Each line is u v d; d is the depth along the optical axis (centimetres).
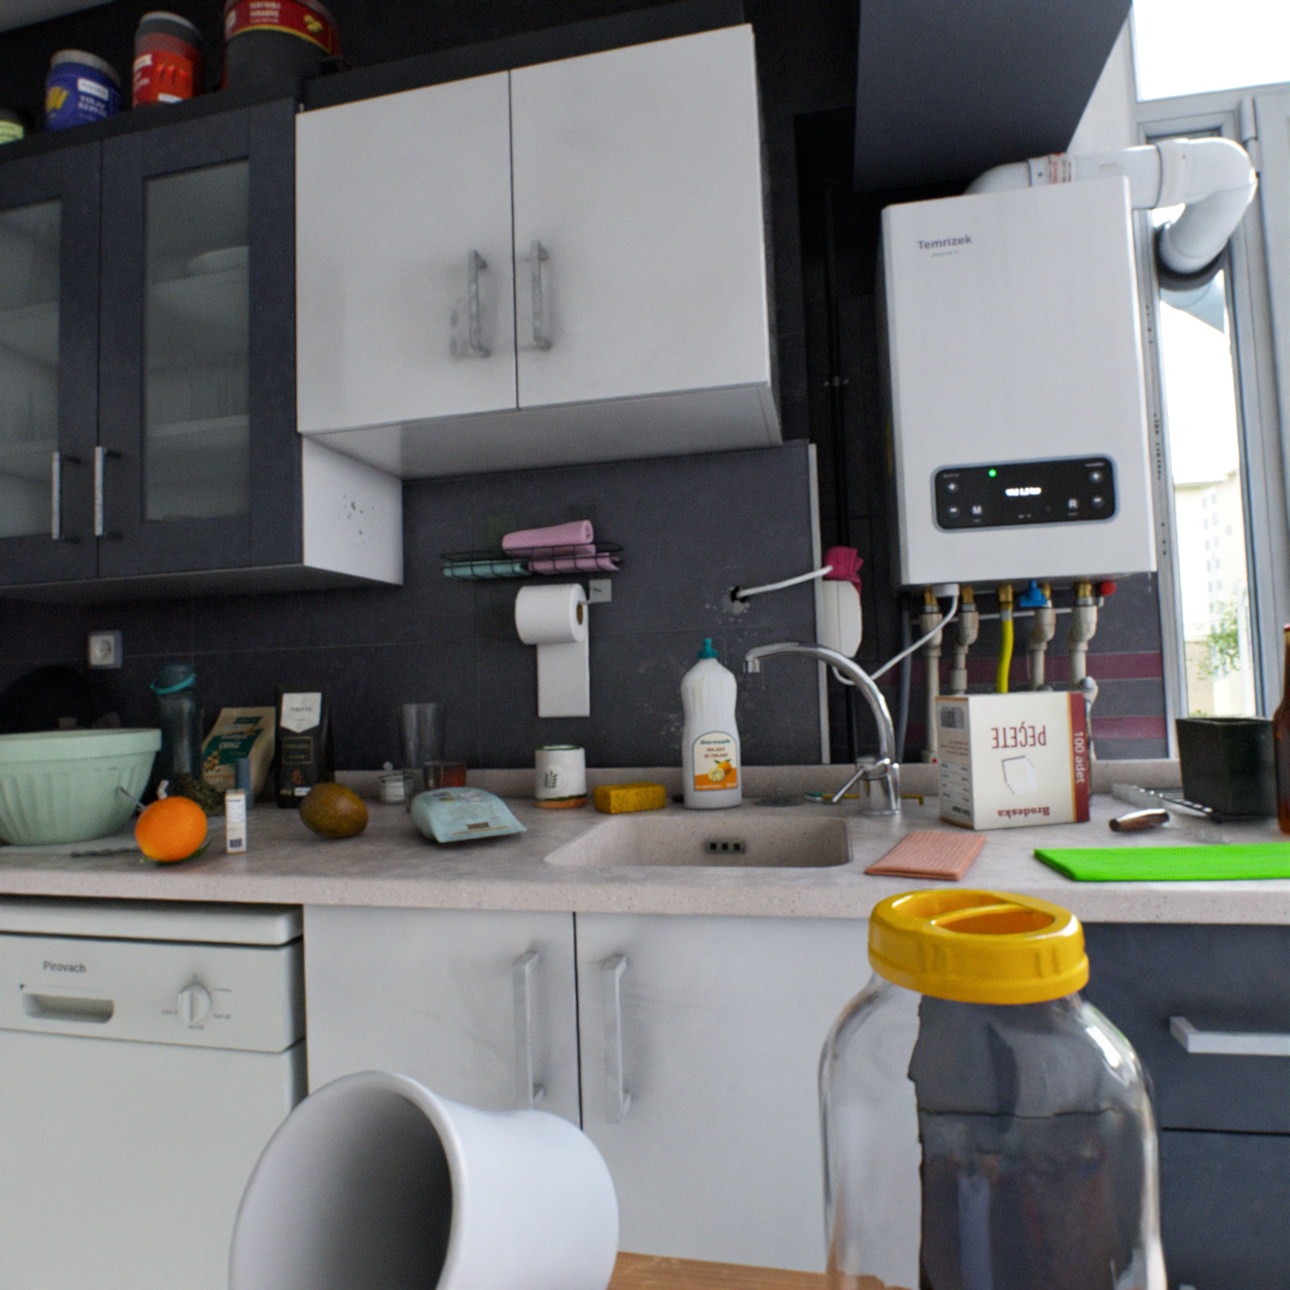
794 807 126.7
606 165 116.8
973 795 103.3
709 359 112.7
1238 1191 72.4
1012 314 133.4
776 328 141.4
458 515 154.5
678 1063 83.3
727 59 113.7
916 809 120.7
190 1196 94.0
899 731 156.7
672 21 117.9
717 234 113.1
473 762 152.1
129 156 134.3
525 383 118.2
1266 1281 71.6
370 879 89.0
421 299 122.1
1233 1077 72.9
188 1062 94.6
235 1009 93.1
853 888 78.6
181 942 96.3
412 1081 27.2
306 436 127.6
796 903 79.5
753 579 142.6
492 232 120.1
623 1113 81.2
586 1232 30.8
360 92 128.1
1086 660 156.9
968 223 135.3
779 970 81.5
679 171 114.6
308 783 143.2
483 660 152.4
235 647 163.5
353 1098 28.3
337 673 158.5
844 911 78.5
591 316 116.5
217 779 149.1
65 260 136.2
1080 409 130.7
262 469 126.7
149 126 134.2
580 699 147.6
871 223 168.8
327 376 124.9
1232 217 142.5
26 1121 99.2
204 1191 93.6
